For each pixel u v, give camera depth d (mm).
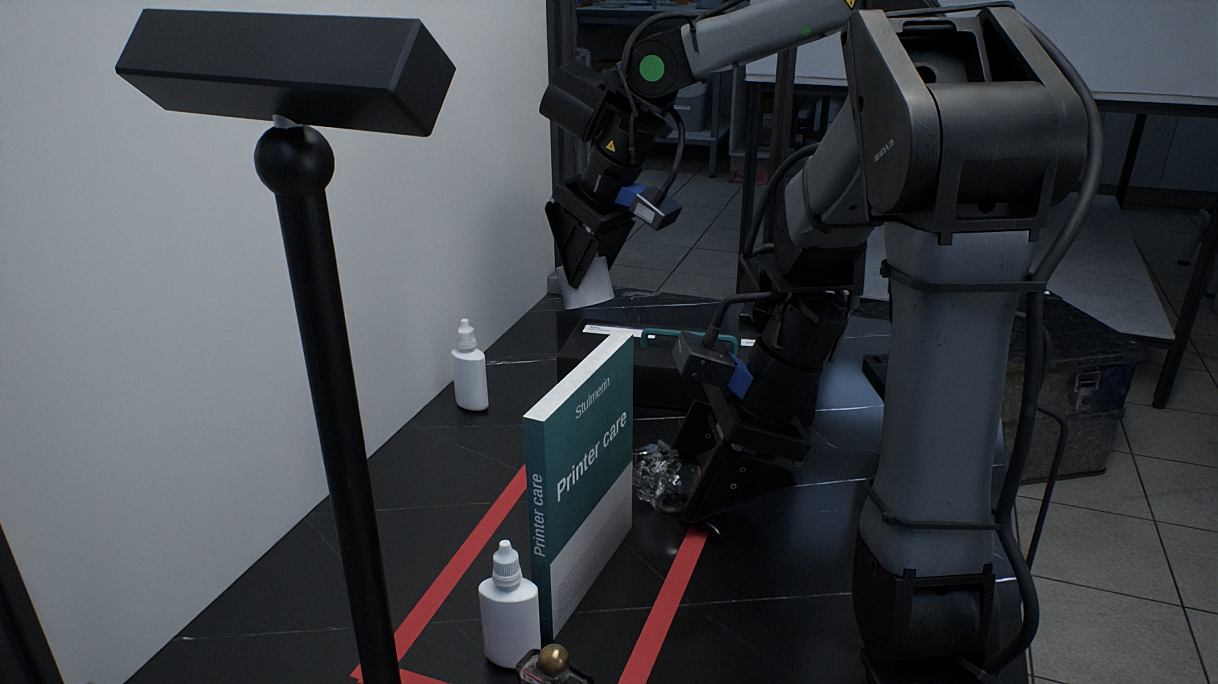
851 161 522
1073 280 2726
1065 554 1891
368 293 821
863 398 962
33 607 498
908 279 431
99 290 542
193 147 596
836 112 4701
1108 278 2738
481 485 819
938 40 475
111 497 574
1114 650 1640
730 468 719
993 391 444
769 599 677
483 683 604
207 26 297
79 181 518
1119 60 2123
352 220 780
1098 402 2056
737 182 4662
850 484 814
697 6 4632
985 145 397
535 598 591
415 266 894
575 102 912
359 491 369
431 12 853
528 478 582
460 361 917
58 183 505
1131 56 2111
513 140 1069
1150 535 1946
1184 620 1708
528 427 563
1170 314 3037
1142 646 1648
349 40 271
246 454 693
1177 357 2375
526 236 1149
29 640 498
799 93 2468
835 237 617
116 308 556
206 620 663
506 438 894
